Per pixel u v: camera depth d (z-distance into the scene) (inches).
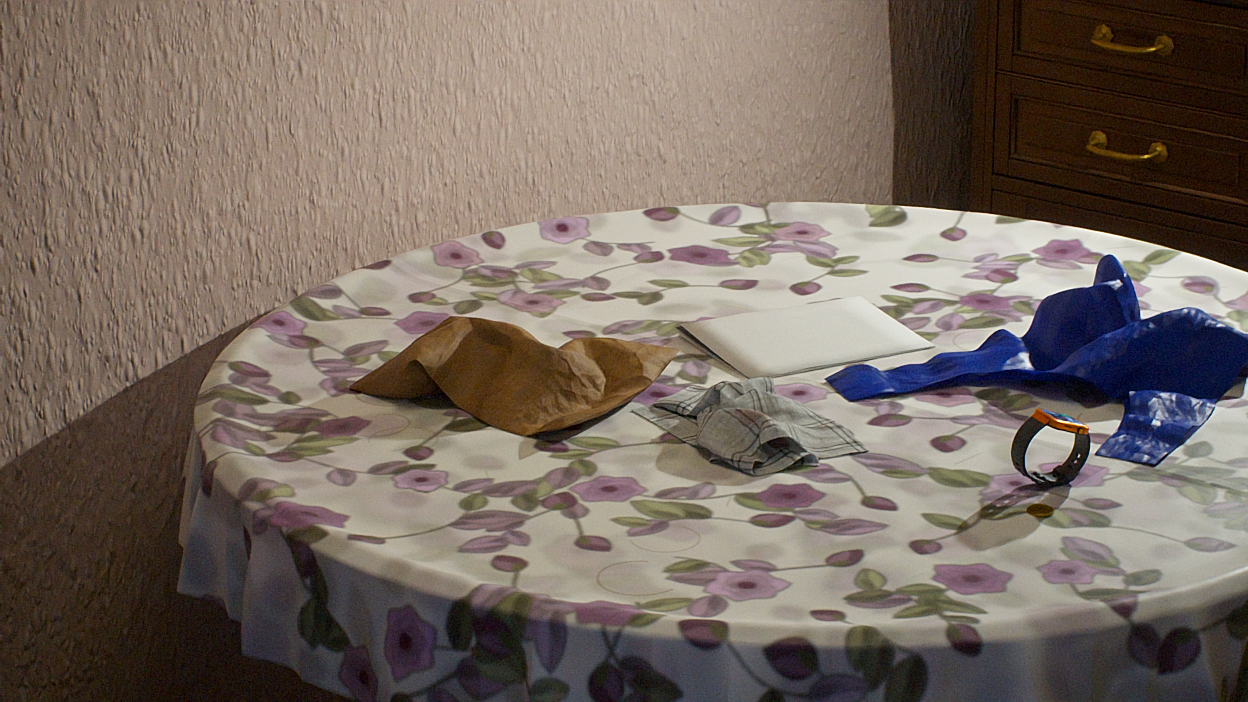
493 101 147.15
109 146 129.14
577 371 125.25
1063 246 142.97
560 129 151.36
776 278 139.43
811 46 166.03
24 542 129.93
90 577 133.25
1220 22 159.60
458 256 141.77
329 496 117.46
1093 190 166.56
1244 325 133.76
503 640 108.28
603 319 134.74
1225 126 160.97
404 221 144.04
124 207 130.47
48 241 127.62
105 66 128.09
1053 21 165.42
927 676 105.69
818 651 105.43
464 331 125.62
